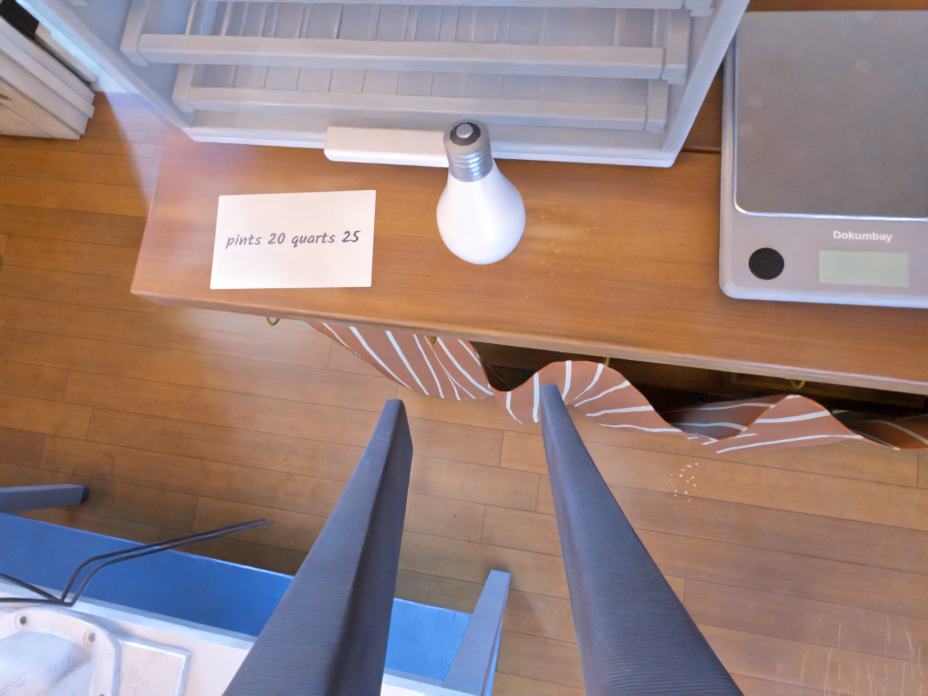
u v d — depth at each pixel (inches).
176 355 55.61
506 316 15.88
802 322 14.89
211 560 42.43
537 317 15.77
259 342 54.78
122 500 53.75
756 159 14.97
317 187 17.28
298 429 52.83
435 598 48.80
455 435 50.96
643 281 15.58
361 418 52.28
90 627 22.67
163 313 56.56
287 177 17.46
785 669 44.69
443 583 48.93
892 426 21.19
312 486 51.76
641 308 15.46
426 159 14.39
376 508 3.55
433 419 51.45
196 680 22.70
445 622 39.65
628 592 2.73
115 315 57.17
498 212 13.78
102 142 60.89
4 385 57.35
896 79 14.88
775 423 24.29
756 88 15.30
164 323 56.36
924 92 14.73
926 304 14.09
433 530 49.78
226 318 55.63
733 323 15.10
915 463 46.05
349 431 52.21
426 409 51.69
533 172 16.51
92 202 59.76
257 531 51.67
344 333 26.14
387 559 3.62
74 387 56.37
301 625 2.79
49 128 59.52
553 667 46.74
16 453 55.91
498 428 50.60
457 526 49.59
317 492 51.61
